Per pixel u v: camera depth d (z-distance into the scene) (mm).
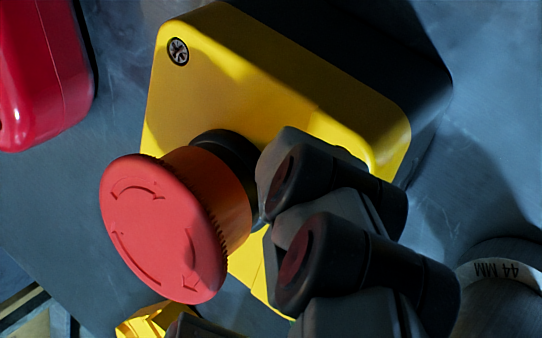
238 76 160
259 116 162
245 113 164
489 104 177
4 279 1740
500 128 178
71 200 336
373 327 66
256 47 163
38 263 396
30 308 1949
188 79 171
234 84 162
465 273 191
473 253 192
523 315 170
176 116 180
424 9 177
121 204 158
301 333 68
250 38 165
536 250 182
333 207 91
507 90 172
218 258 146
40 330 2260
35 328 2224
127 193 154
